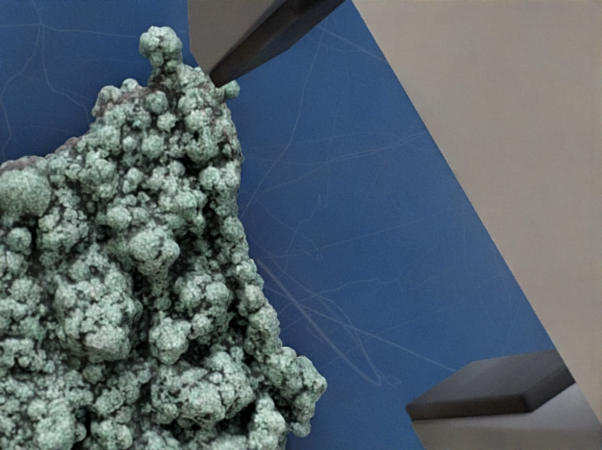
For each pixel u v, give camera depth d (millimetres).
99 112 325
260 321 326
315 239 356
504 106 102
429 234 361
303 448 357
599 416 113
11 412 324
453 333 363
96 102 335
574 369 112
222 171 324
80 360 325
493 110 103
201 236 330
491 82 102
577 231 102
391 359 361
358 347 359
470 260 363
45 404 323
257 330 329
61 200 324
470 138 108
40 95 342
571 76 93
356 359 359
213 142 322
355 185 357
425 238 361
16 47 341
